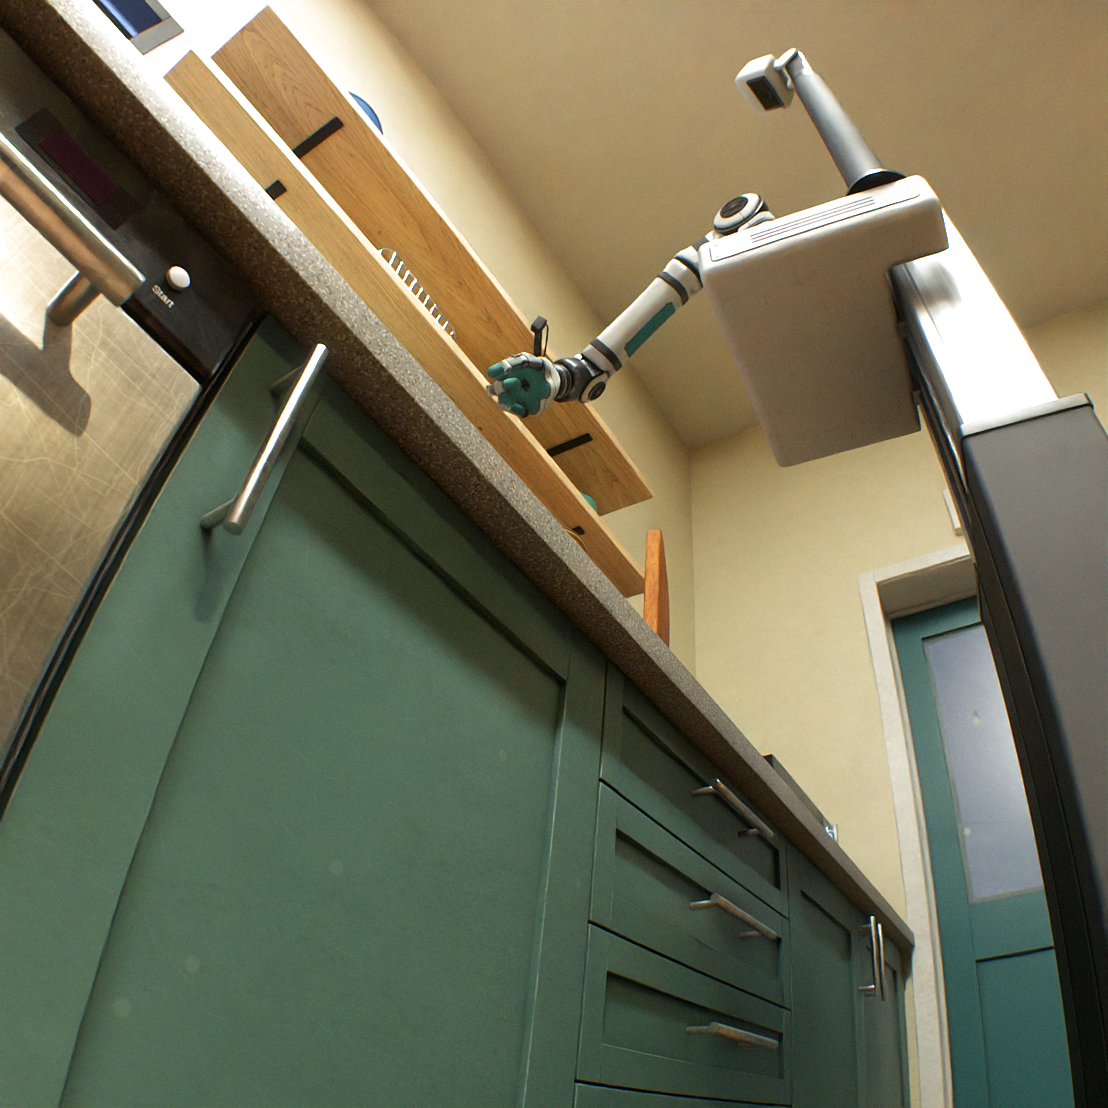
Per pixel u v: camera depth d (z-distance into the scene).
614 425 2.854
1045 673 0.464
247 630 0.460
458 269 1.642
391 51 2.225
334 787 0.480
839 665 2.502
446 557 0.648
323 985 0.418
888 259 0.786
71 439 0.365
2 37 0.358
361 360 0.576
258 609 0.472
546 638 0.748
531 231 2.751
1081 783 0.408
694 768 0.965
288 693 0.473
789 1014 1.018
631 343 1.347
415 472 0.646
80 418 0.373
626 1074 0.633
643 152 2.550
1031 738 0.566
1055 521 0.524
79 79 0.408
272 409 0.520
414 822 0.532
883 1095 1.397
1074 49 1.997
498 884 0.587
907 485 2.771
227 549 0.454
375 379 0.589
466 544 0.680
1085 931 0.409
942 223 0.745
